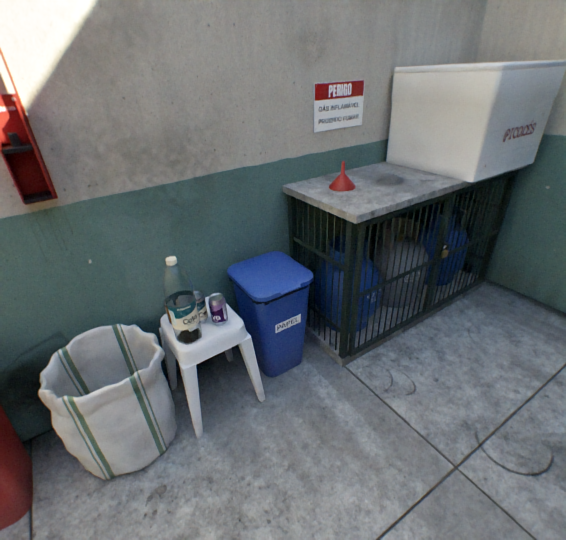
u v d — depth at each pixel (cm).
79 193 118.2
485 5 184.2
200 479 128.9
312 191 152.1
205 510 119.6
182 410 155.9
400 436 139.7
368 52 157.0
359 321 178.7
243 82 132.4
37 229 115.8
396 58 167.1
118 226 130.0
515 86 137.3
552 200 187.8
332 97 156.2
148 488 126.9
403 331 192.8
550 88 152.5
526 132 158.3
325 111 157.3
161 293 152.0
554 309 203.6
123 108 114.6
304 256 172.9
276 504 120.2
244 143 143.4
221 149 139.2
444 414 147.2
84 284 132.1
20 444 130.1
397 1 153.8
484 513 114.4
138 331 136.1
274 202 164.3
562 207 184.9
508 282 223.3
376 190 149.2
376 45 157.8
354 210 130.1
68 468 134.9
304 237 184.3
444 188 149.0
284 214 170.6
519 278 216.5
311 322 195.5
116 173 121.9
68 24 98.3
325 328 177.8
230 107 133.9
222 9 117.9
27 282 121.0
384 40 158.9
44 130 105.6
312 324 193.9
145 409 121.0
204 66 122.5
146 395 120.3
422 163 170.0
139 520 117.8
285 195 166.0
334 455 134.4
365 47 155.1
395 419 146.6
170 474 131.0
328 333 186.8
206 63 122.5
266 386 165.5
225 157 141.5
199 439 143.1
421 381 163.1
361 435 141.1
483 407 149.1
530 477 123.2
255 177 153.0
